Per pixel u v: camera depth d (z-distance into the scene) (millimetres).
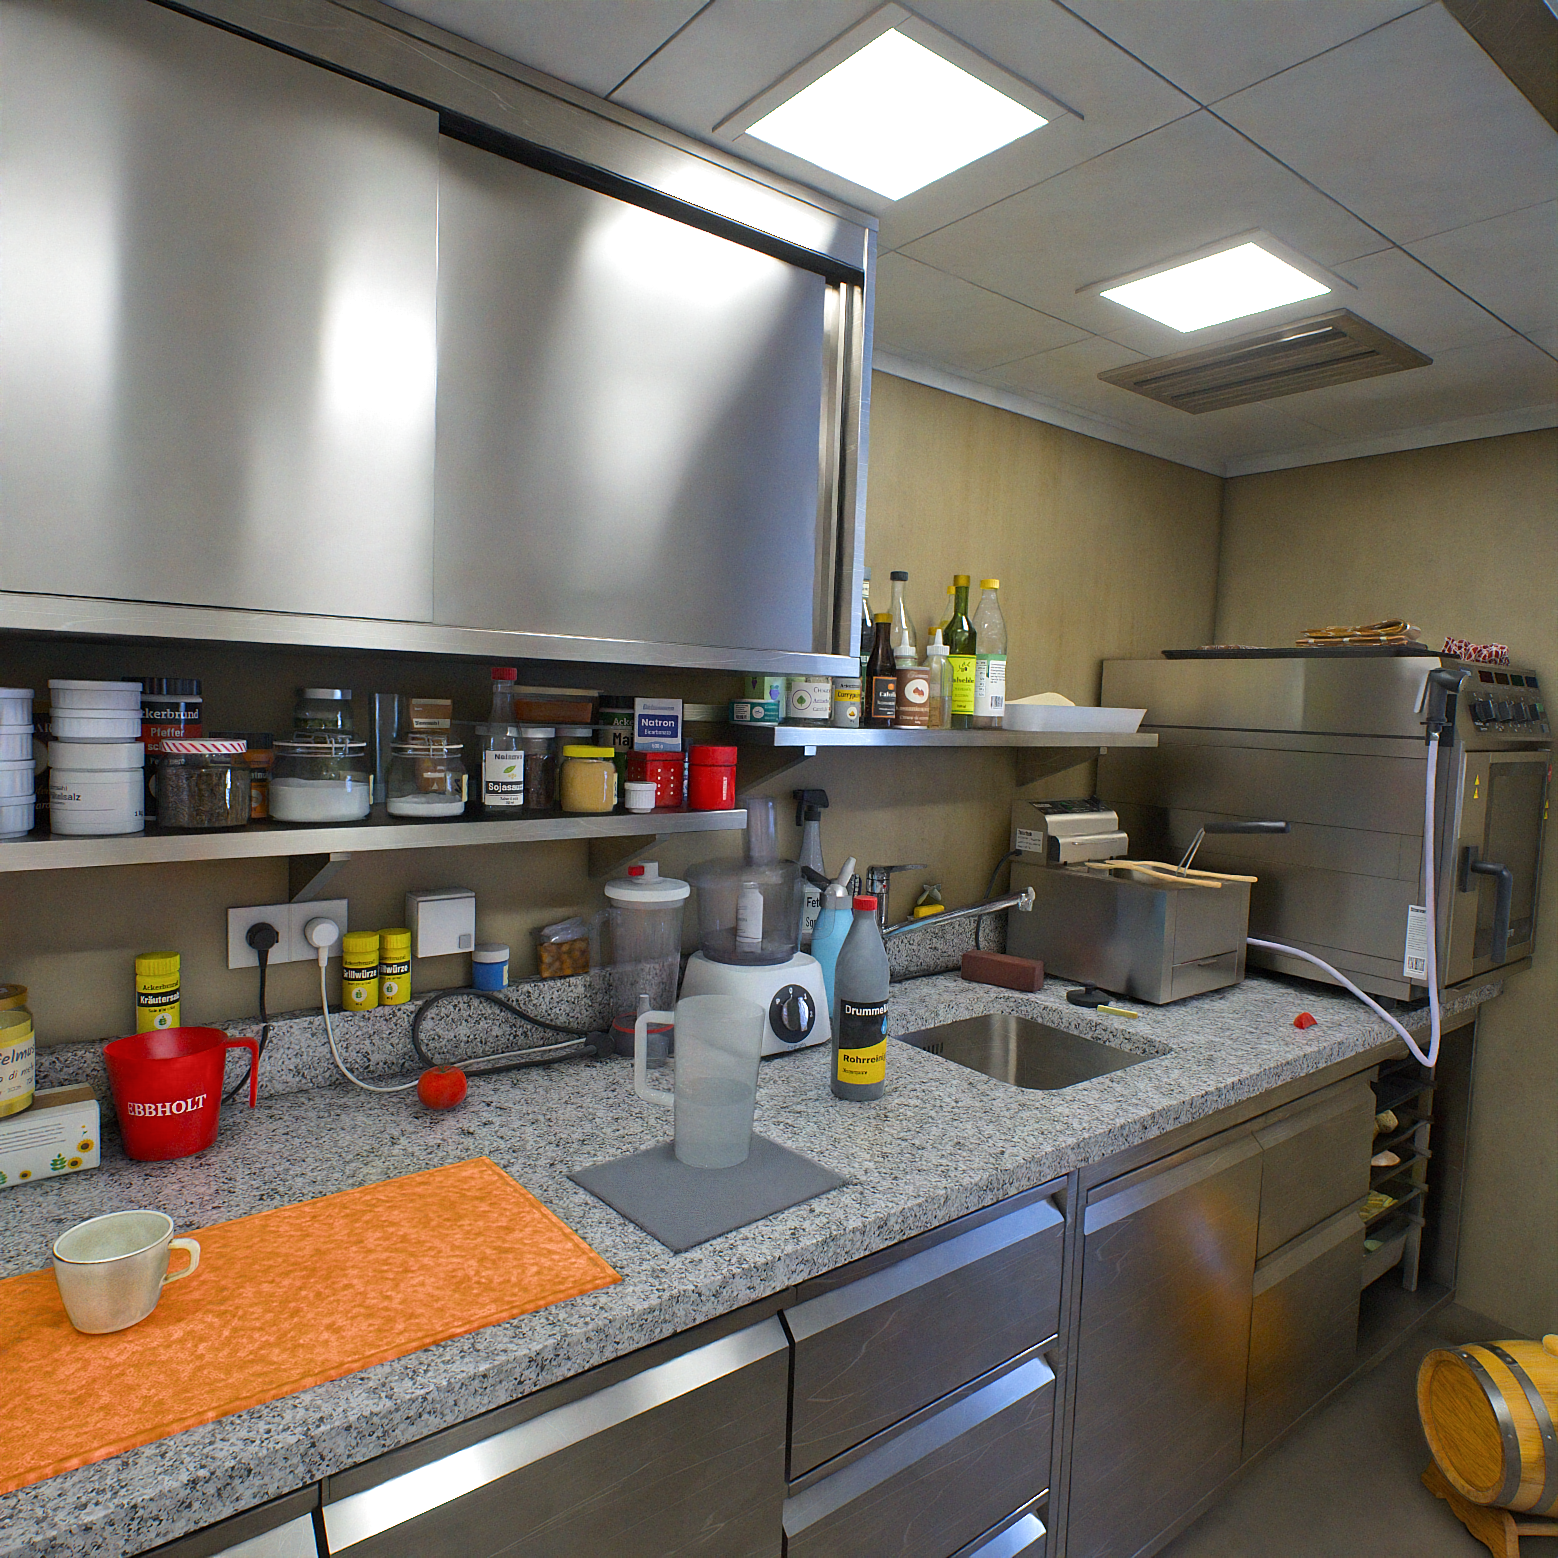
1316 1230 1947
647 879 1649
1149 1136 1483
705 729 1764
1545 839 2295
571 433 1268
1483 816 2027
